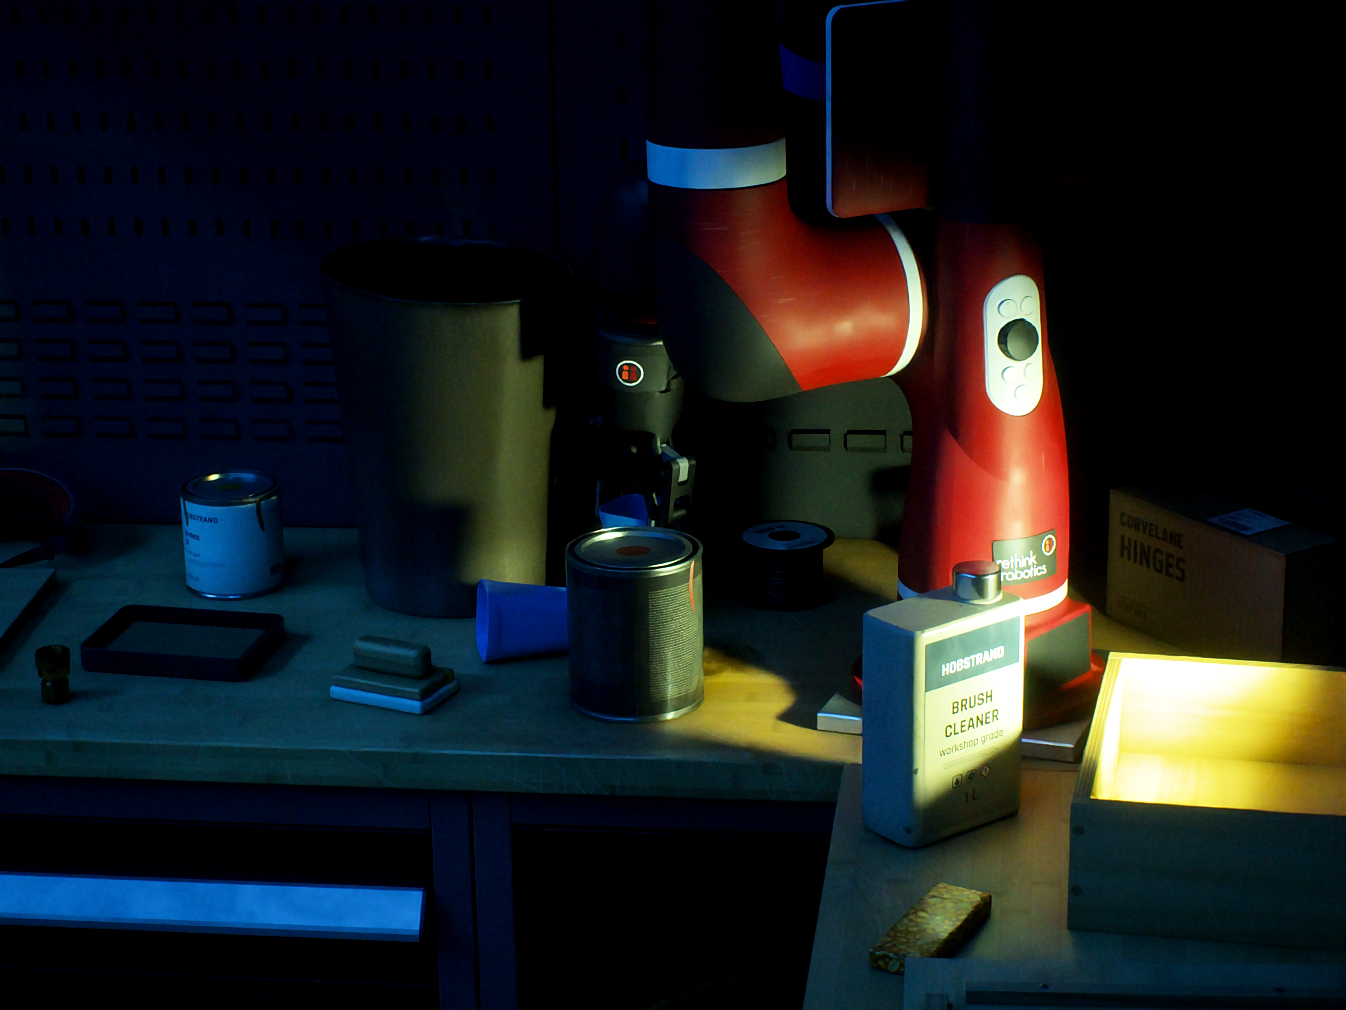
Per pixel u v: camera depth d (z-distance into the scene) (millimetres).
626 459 2656
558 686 2580
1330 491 2651
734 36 2305
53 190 2908
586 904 2495
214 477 2834
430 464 2676
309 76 2844
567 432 2921
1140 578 2661
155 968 2564
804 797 2428
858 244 2407
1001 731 2281
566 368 2901
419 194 2866
